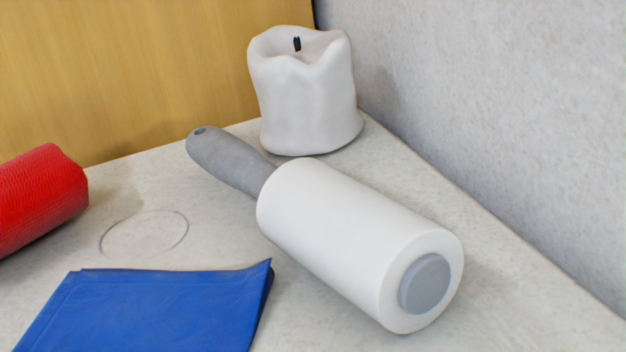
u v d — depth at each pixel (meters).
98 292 0.385
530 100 0.361
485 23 0.378
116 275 0.394
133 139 0.587
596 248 0.347
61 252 0.433
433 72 0.452
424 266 0.306
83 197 0.435
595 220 0.341
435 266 0.311
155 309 0.365
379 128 0.510
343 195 0.341
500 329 0.320
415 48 0.465
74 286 0.391
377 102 0.556
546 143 0.359
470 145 0.435
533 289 0.340
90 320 0.365
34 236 0.422
